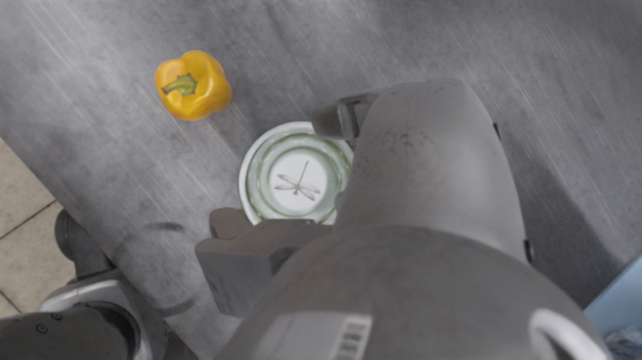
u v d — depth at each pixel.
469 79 0.309
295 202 0.268
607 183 0.346
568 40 0.332
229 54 0.262
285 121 0.273
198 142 0.259
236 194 0.266
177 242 0.257
